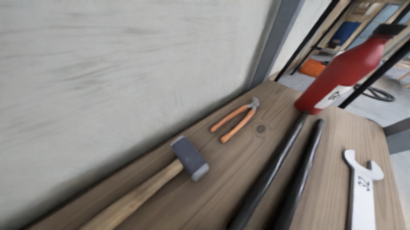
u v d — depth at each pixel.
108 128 0.218
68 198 0.248
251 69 0.515
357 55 0.202
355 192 0.173
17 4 0.089
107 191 0.174
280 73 0.588
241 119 0.307
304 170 0.188
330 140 0.259
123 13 0.137
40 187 0.191
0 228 0.183
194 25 0.211
